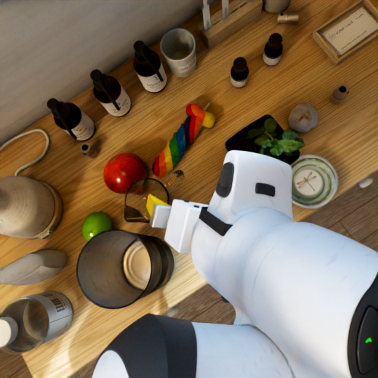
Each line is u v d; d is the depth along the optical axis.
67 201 0.712
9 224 0.605
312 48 0.709
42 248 0.701
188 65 0.686
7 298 0.693
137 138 0.718
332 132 0.677
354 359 0.187
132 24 0.672
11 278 0.589
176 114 0.717
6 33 0.537
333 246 0.225
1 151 0.745
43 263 0.604
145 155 0.710
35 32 0.564
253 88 0.708
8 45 0.556
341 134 0.675
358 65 0.693
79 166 0.721
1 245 0.711
